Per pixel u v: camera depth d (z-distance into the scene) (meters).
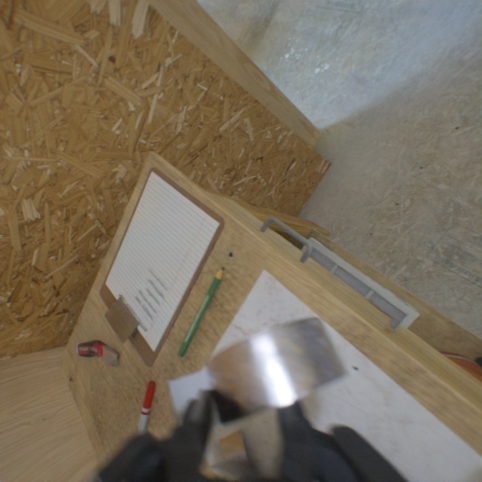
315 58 1.337
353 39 1.241
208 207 0.478
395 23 1.154
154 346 0.531
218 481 0.110
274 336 0.163
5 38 0.418
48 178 0.537
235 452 0.398
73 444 0.624
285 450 0.114
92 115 0.527
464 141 0.999
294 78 1.394
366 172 1.174
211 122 0.709
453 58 1.040
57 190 0.559
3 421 0.612
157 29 0.520
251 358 0.160
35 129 0.483
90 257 0.696
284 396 0.149
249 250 0.425
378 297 0.901
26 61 0.437
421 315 0.853
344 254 0.990
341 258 0.969
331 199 1.249
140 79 0.547
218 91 0.674
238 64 0.802
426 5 1.105
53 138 0.507
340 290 0.444
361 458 0.116
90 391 0.653
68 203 0.587
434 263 1.024
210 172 0.799
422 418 0.291
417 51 1.102
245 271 0.427
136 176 0.654
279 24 1.463
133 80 0.540
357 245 1.176
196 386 0.210
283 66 1.434
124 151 0.604
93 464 0.612
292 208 1.252
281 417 0.146
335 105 1.267
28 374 0.697
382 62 1.167
